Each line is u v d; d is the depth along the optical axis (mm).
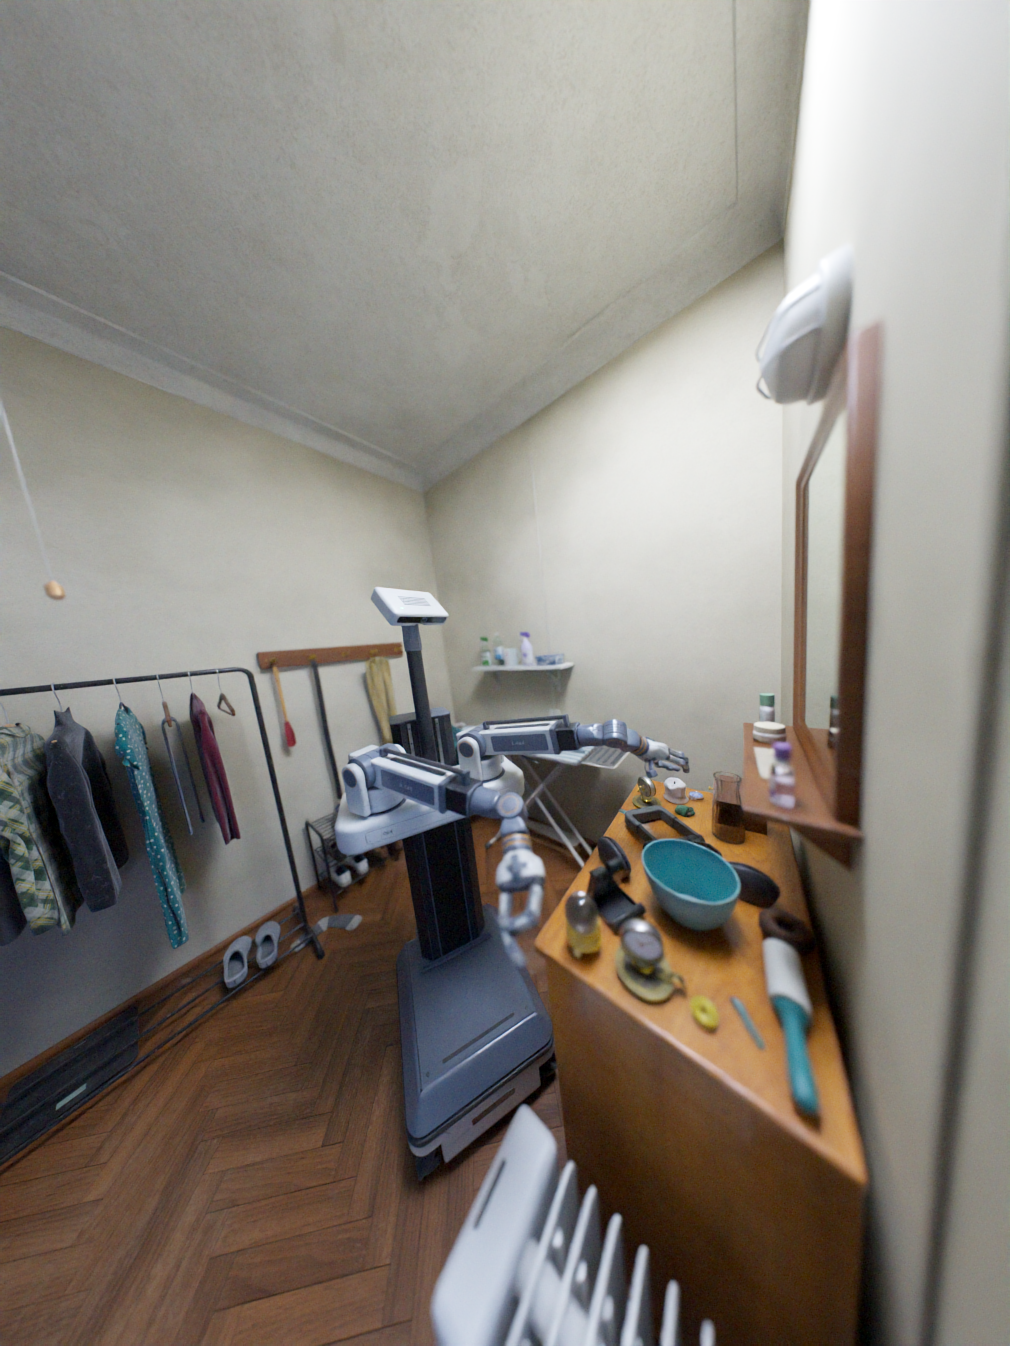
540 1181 488
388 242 1064
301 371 1504
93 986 1252
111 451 1298
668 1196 518
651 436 1433
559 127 859
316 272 1127
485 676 2448
